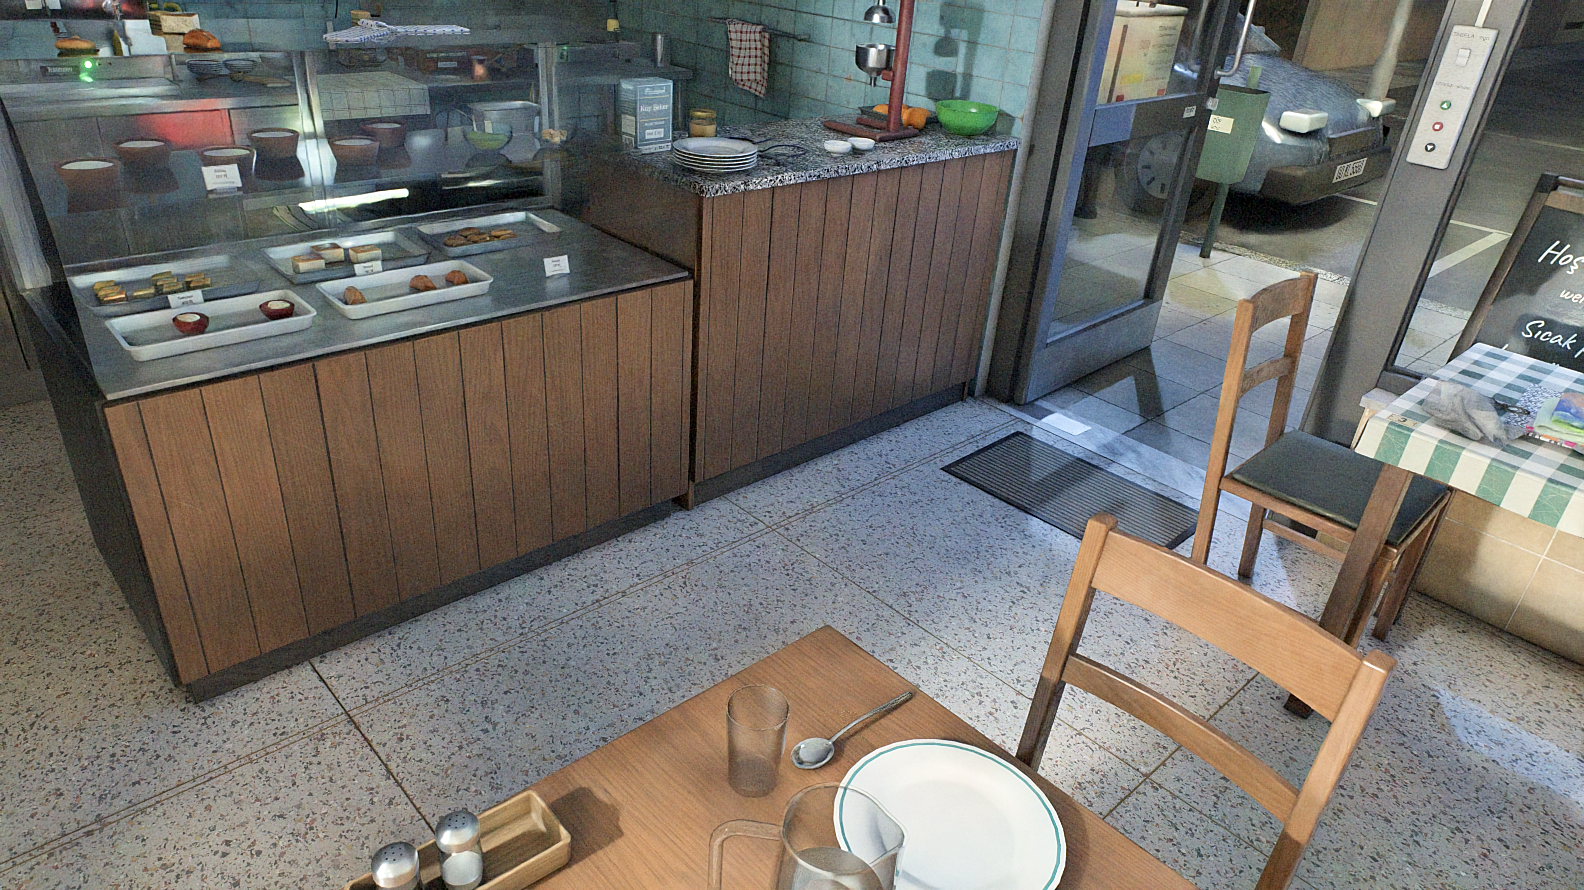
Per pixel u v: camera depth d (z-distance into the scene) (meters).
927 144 3.054
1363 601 2.243
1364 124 6.315
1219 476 2.398
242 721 2.087
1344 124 6.109
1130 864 0.998
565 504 2.532
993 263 3.446
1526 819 2.100
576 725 2.144
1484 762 2.240
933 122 3.368
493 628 2.401
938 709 1.173
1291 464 2.436
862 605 2.583
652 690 2.254
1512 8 2.325
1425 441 1.929
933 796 1.048
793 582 2.649
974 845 0.997
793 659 1.232
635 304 2.431
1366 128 6.278
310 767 1.993
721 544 2.780
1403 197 2.593
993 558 2.815
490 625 2.410
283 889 1.753
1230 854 1.966
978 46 3.313
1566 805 2.143
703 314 2.623
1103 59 3.156
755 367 2.839
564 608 2.487
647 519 2.828
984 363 3.701
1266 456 2.464
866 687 1.197
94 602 2.382
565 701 2.204
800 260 2.791
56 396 2.150
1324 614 2.219
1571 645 2.576
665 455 2.705
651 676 2.294
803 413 3.066
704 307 2.616
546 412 2.378
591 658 2.333
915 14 3.459
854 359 3.132
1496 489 1.862
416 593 2.329
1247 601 1.262
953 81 3.423
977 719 2.246
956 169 3.104
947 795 1.051
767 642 2.427
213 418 1.862
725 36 4.180
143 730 2.047
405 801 1.937
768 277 2.732
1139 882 0.980
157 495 1.849
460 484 2.293
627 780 1.046
